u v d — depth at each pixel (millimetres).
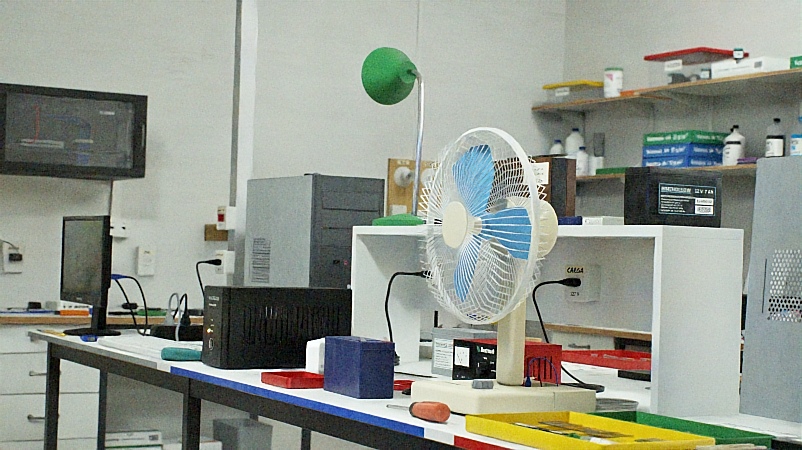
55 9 5553
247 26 4086
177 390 2968
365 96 6250
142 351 3069
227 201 5917
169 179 5789
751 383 2166
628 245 2487
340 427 2312
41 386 4946
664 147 5721
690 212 2250
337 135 6179
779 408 2110
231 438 5615
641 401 2418
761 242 2178
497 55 6603
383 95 3097
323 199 3161
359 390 2304
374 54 3097
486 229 2081
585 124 6624
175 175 5802
